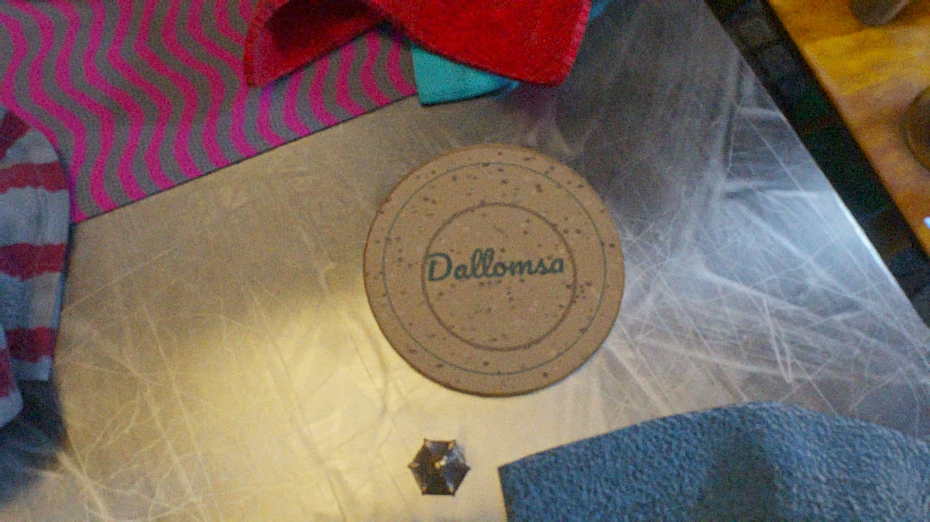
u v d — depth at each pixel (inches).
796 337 8.95
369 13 10.05
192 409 8.53
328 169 9.60
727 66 10.25
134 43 10.16
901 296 9.16
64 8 10.34
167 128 9.72
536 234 9.02
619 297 8.77
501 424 8.54
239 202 9.42
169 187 9.45
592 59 10.25
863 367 8.84
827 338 8.95
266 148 9.65
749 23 45.51
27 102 9.82
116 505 8.16
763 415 8.27
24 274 8.77
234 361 8.73
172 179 9.47
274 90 9.94
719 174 9.68
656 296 9.10
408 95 9.96
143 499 8.18
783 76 44.25
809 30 21.81
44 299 8.76
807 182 9.66
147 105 9.83
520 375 8.43
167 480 8.26
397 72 10.07
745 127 9.93
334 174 9.58
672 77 10.17
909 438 8.35
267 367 8.71
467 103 9.97
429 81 9.86
